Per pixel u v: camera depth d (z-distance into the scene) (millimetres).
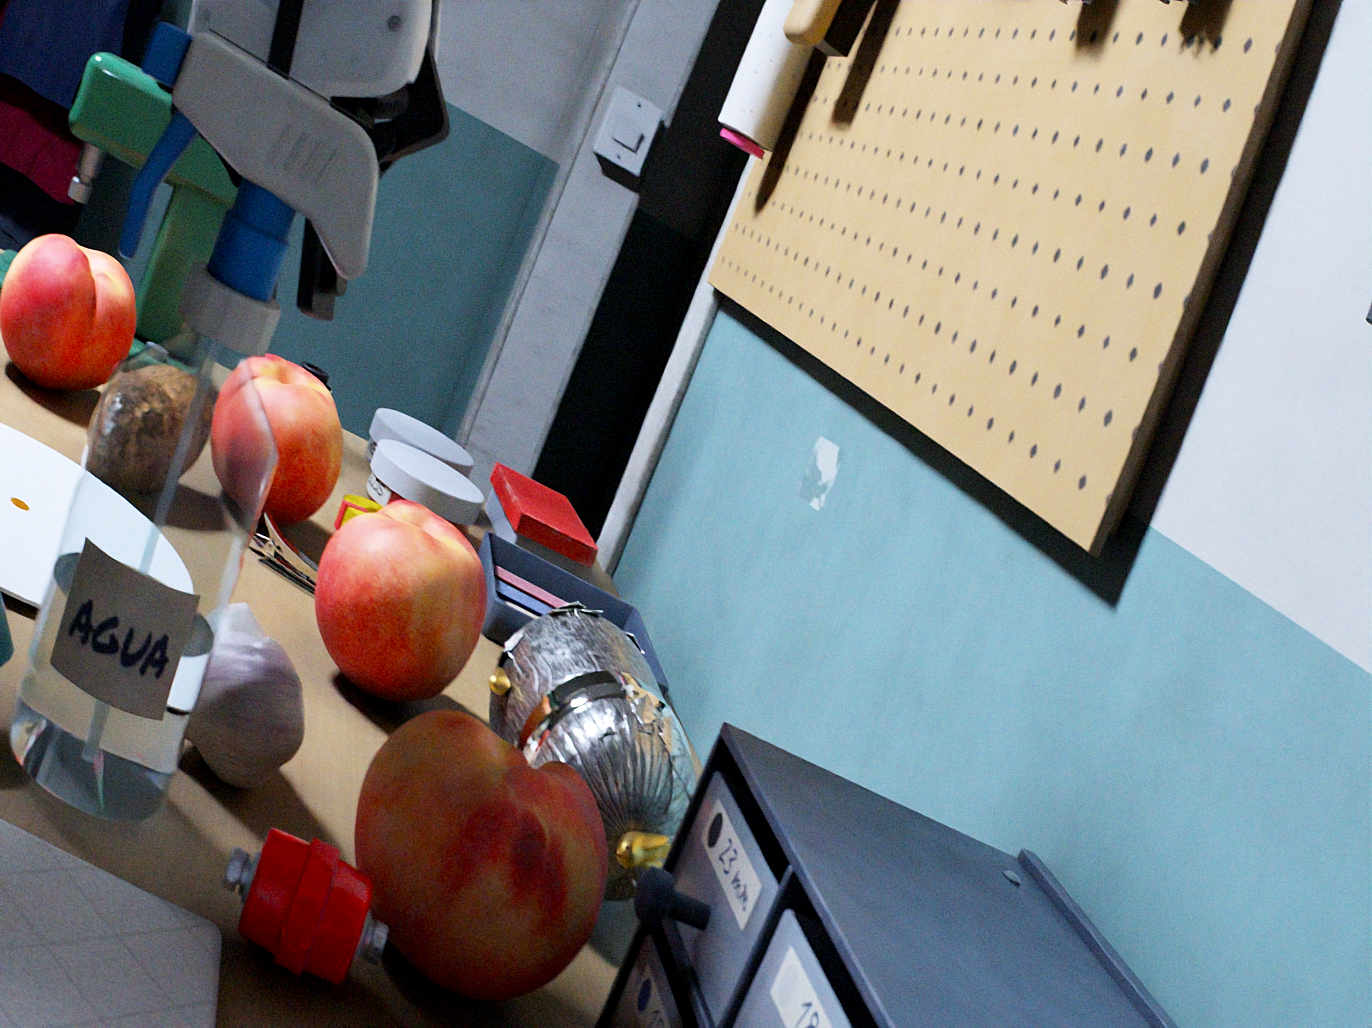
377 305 2516
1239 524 542
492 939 514
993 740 658
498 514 1220
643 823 641
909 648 761
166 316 1066
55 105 2124
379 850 524
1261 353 561
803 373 1032
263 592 811
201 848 536
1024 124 787
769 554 981
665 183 2577
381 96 611
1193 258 594
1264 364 557
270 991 479
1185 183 617
